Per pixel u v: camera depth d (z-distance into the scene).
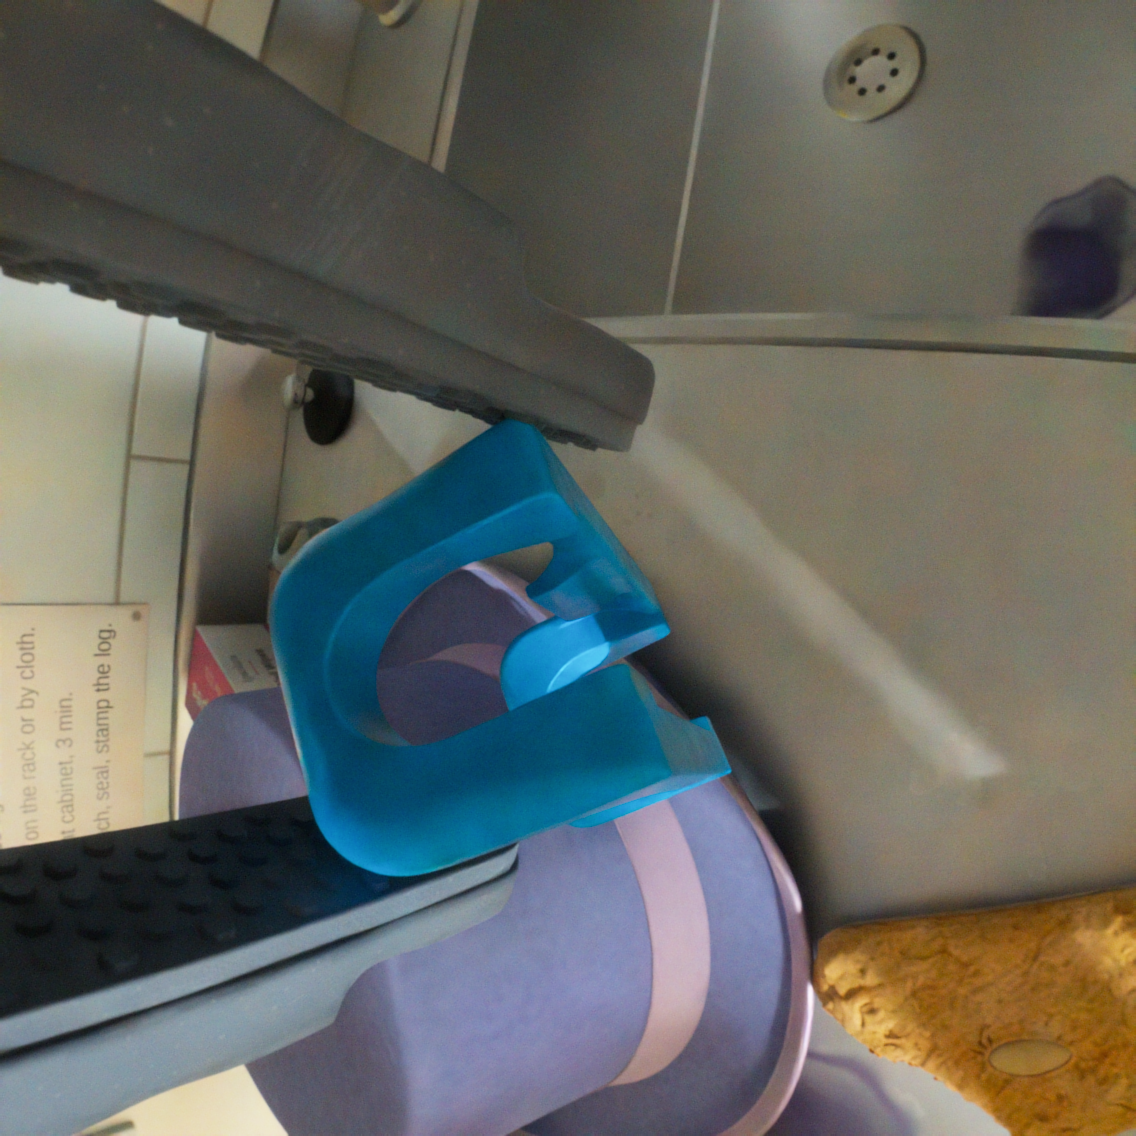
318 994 0.060
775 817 0.228
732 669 0.241
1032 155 0.349
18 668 0.382
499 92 0.379
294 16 0.405
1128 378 0.161
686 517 0.255
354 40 0.438
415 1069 0.165
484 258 0.053
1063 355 0.174
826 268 0.437
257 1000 0.054
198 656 0.418
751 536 0.237
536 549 0.306
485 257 0.053
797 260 0.451
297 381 0.406
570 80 0.412
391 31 0.409
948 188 0.383
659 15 0.452
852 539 0.213
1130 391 0.161
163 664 0.451
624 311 0.490
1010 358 0.182
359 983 0.179
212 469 0.443
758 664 0.234
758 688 0.234
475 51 0.362
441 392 0.058
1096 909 0.152
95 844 0.058
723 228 0.489
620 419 0.074
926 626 0.198
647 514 0.267
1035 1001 0.158
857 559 0.212
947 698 0.193
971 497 0.189
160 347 0.410
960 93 0.374
